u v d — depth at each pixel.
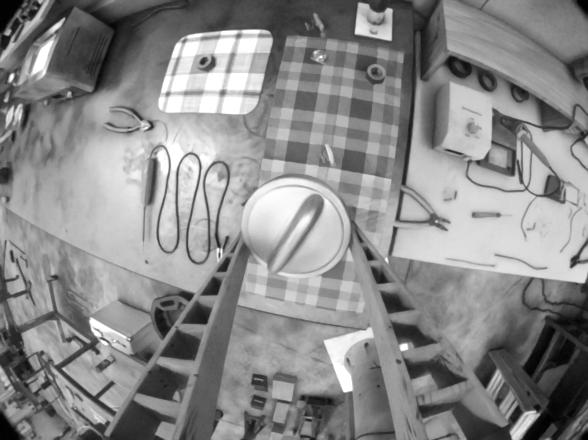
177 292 1.495
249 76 0.402
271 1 0.376
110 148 0.457
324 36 0.378
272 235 0.115
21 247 1.823
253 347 1.480
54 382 2.000
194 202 0.446
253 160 0.423
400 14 0.352
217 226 0.446
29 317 2.040
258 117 0.413
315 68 0.389
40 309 1.901
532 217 0.493
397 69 0.372
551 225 0.484
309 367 1.455
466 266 0.536
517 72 0.308
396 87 0.377
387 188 0.403
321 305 0.442
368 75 0.364
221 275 0.098
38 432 1.695
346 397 1.392
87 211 0.488
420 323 0.069
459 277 1.273
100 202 0.478
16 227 1.805
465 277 1.269
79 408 0.874
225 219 0.443
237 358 1.509
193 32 0.402
